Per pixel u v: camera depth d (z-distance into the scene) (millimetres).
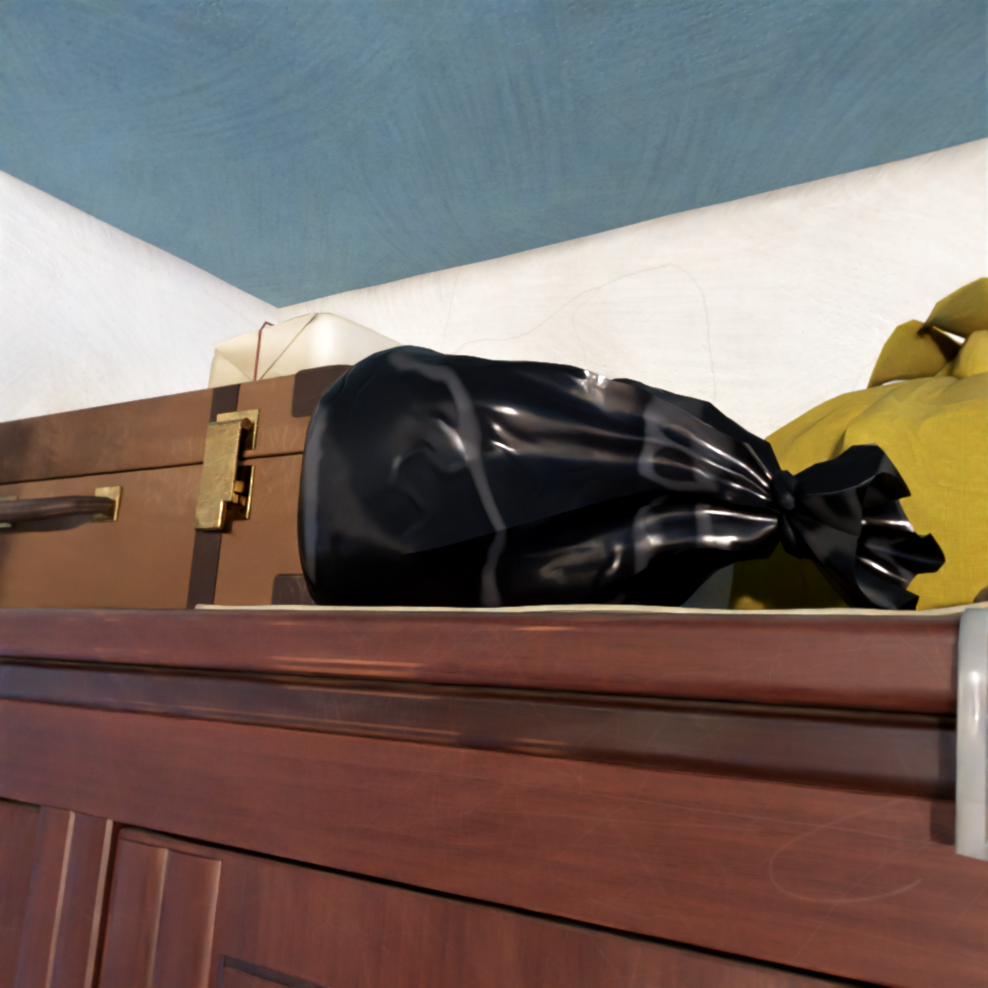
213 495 583
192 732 424
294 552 554
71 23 771
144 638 427
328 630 366
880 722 261
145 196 1049
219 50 794
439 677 334
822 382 926
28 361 1060
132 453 654
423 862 342
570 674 304
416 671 340
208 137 925
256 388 601
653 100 826
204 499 586
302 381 579
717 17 720
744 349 979
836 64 765
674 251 1048
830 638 261
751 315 983
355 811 364
